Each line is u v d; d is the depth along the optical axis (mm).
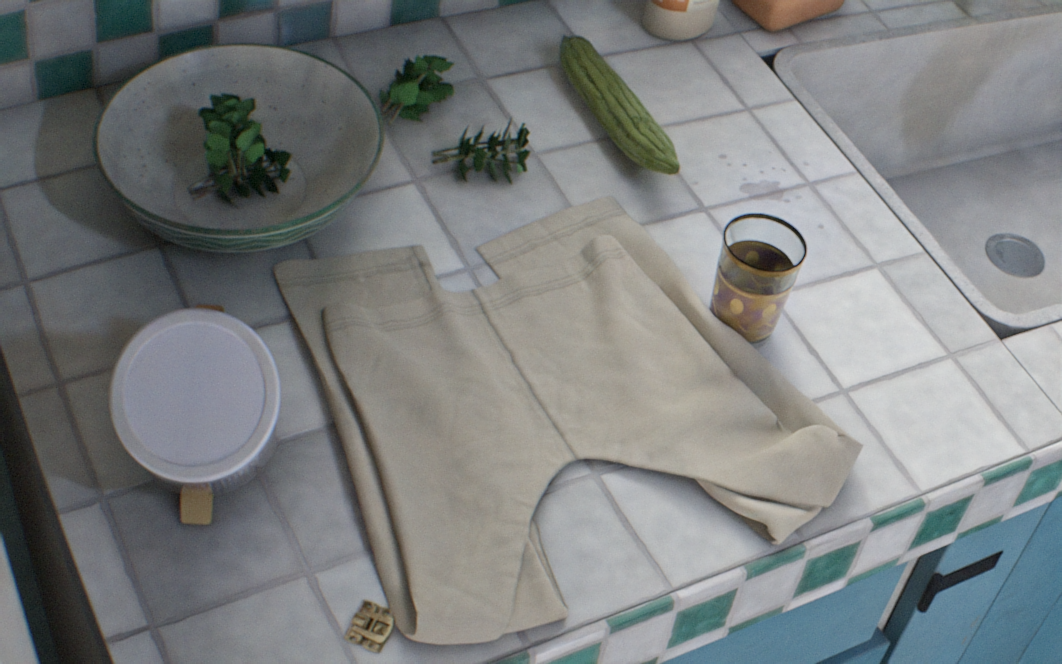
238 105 1003
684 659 1057
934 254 1226
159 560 844
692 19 1297
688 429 1020
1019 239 1547
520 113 1190
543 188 1143
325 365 963
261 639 836
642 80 1262
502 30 1251
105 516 849
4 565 537
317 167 1067
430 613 853
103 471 868
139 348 800
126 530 849
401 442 944
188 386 810
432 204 1097
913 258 1218
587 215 1135
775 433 1049
